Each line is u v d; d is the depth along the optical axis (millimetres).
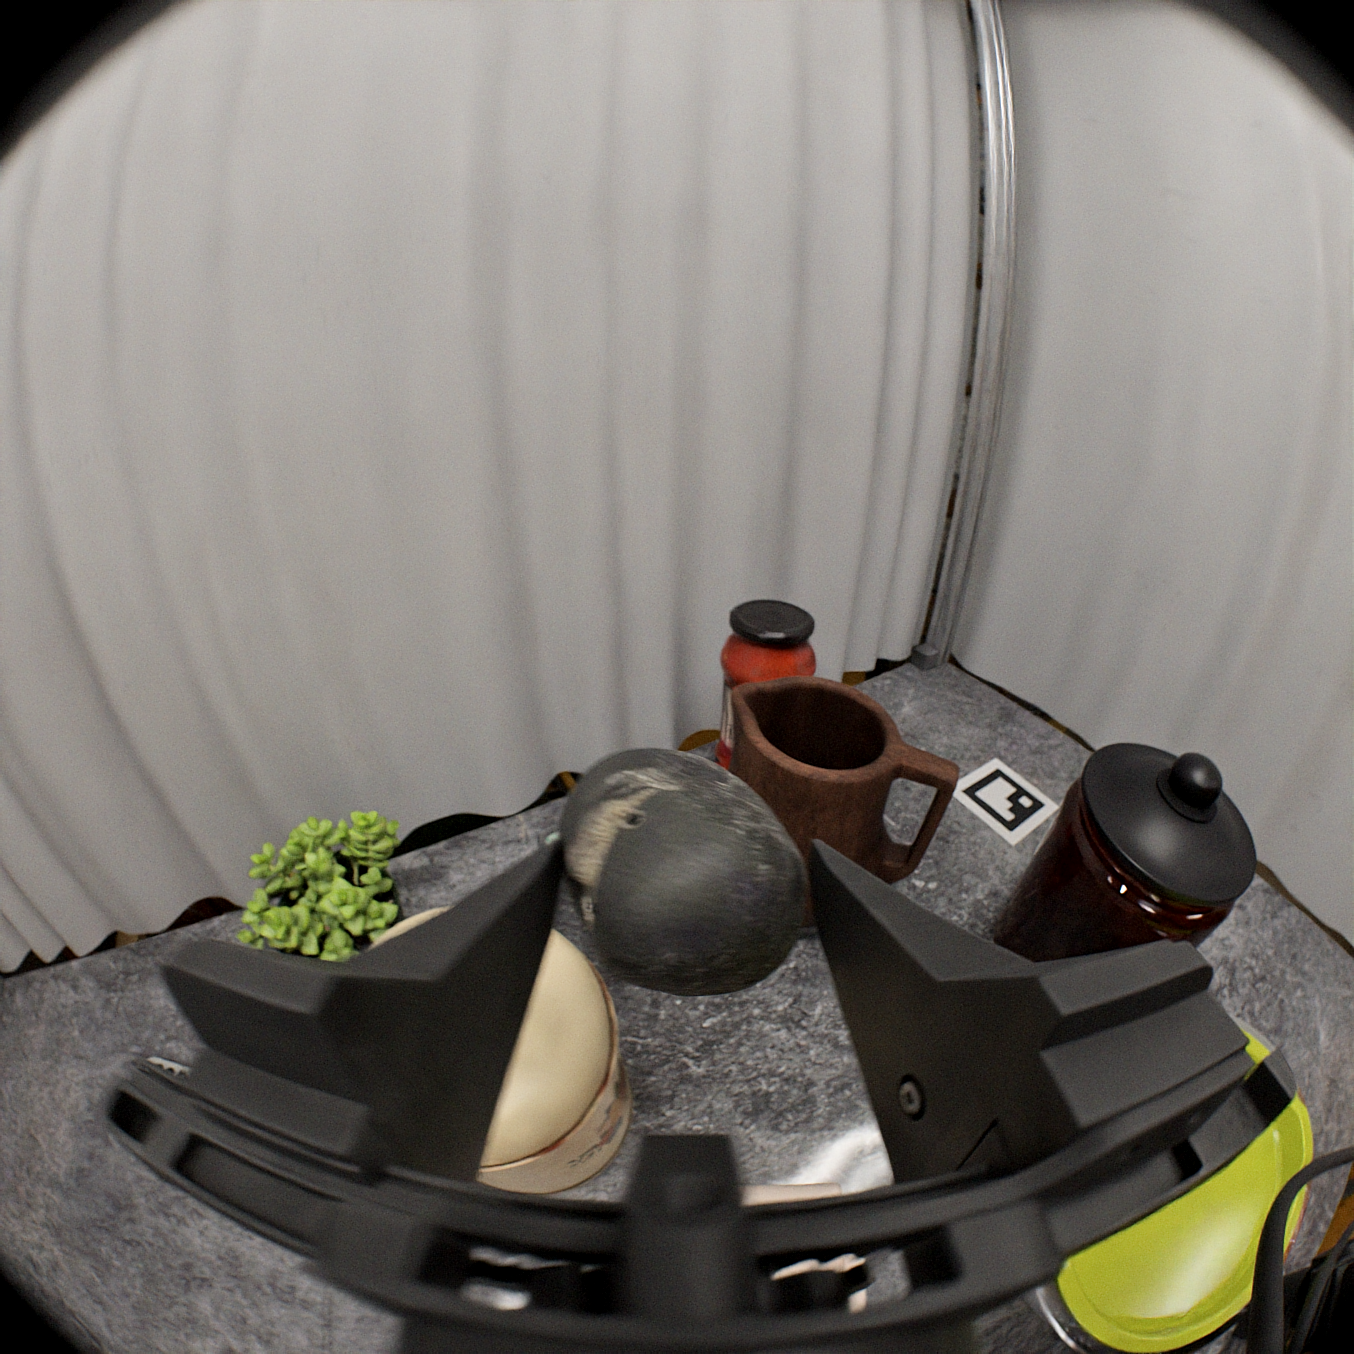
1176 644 478
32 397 129
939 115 350
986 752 599
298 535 311
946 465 621
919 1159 62
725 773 127
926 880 452
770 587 564
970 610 732
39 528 179
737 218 342
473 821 862
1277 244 185
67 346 136
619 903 94
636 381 388
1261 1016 264
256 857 305
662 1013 356
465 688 431
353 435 308
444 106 190
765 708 390
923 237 431
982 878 450
